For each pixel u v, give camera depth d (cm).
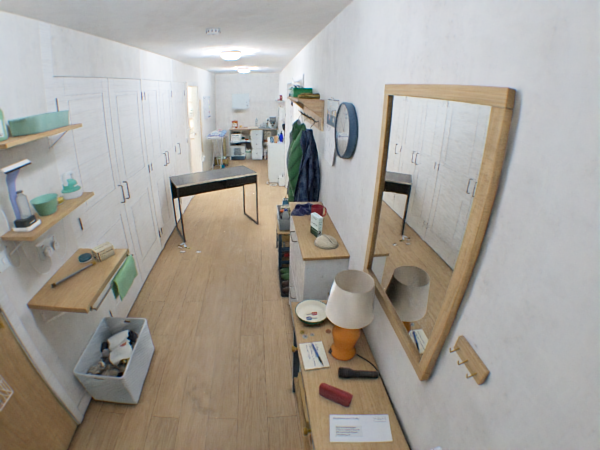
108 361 183.9
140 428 144.2
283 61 450.8
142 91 275.2
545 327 38.9
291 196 286.8
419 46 76.8
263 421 159.5
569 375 32.6
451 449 59.2
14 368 98.7
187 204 482.8
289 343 223.4
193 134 592.5
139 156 279.4
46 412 112.5
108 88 204.7
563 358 34.3
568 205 35.7
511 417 42.7
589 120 30.8
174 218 405.5
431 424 70.5
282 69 620.1
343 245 168.0
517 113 45.0
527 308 43.5
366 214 132.2
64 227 154.7
